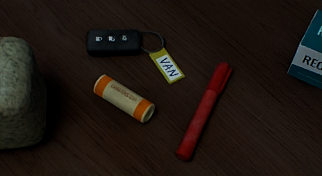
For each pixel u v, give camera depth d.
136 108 0.539
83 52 0.605
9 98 0.449
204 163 0.531
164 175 0.523
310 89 0.582
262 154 0.537
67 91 0.576
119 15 0.637
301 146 0.543
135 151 0.537
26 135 0.498
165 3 0.649
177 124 0.555
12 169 0.524
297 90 0.581
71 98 0.571
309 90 0.582
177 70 0.590
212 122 0.557
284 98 0.575
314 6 0.651
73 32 0.621
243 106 0.569
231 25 0.631
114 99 0.548
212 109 0.566
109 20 0.633
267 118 0.561
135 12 0.640
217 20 0.635
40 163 0.528
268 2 0.653
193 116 0.547
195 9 0.645
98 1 0.649
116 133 0.548
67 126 0.552
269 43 0.617
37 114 0.493
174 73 0.587
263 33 0.625
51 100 0.569
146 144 0.542
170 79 0.583
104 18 0.634
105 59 0.600
